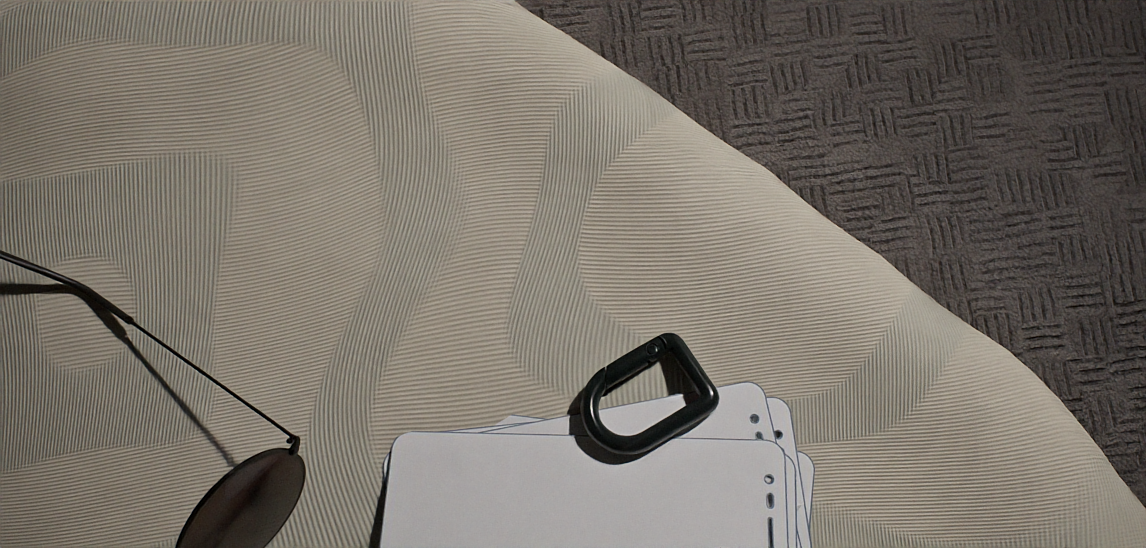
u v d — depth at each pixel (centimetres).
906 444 32.5
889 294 33.0
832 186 113.6
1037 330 111.0
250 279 33.8
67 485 32.9
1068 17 116.4
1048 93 115.1
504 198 34.2
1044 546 31.4
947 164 113.9
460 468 32.4
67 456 33.0
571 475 31.9
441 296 33.7
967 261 112.2
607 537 31.0
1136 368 110.4
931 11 116.6
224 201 34.2
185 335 33.6
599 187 34.0
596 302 33.6
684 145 33.8
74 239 34.1
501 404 33.2
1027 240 112.5
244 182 34.3
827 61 115.7
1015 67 115.6
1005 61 115.7
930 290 111.7
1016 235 112.6
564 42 34.9
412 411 33.2
